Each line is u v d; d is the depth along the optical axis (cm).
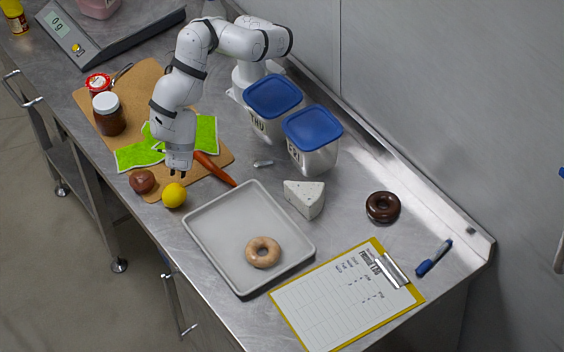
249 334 220.8
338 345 217.5
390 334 220.8
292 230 238.6
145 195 248.4
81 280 340.4
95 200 309.2
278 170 252.4
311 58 260.3
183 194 242.6
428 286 227.1
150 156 256.0
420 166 238.8
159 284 337.9
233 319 223.6
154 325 327.2
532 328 232.3
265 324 222.3
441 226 238.3
